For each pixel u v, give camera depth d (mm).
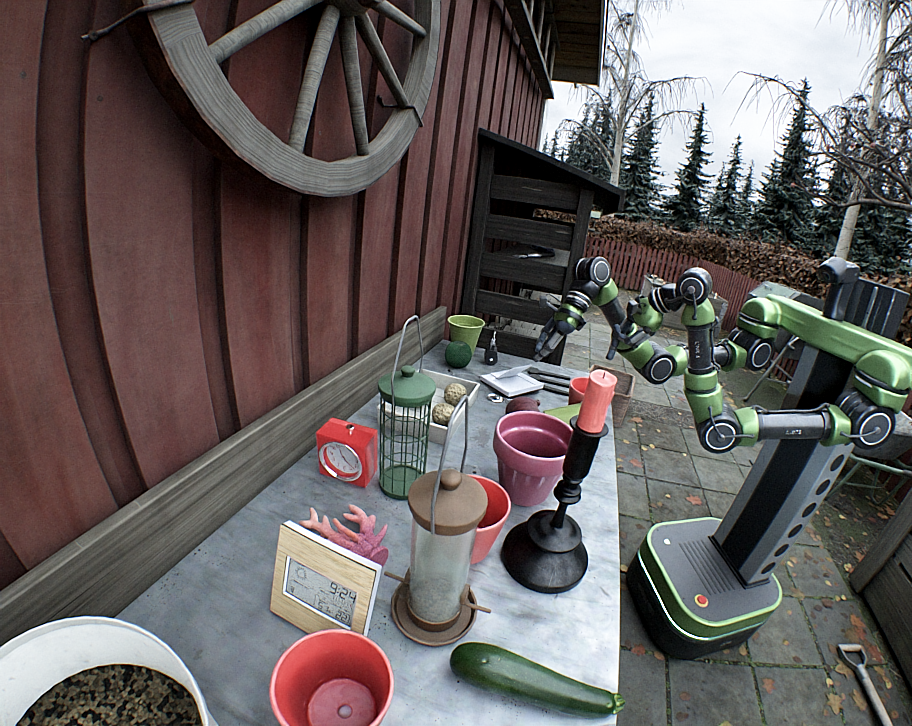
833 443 625
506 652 322
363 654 282
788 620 1024
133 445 333
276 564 357
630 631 1068
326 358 706
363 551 431
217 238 419
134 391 331
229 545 427
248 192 439
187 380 403
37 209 202
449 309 1388
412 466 649
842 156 3237
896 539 960
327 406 691
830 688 716
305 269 600
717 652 951
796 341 2798
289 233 537
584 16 1842
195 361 412
